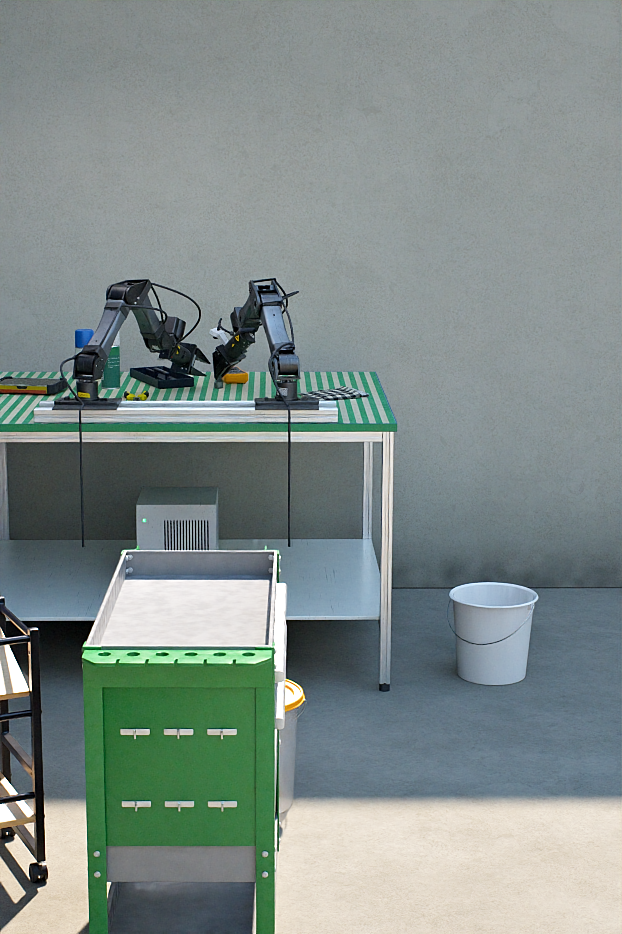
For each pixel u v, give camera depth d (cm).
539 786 440.3
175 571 372.3
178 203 595.7
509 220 599.5
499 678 518.3
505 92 590.4
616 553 625.4
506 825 415.9
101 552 585.1
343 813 422.7
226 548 591.2
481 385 611.4
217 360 555.1
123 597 355.0
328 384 567.7
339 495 618.6
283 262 600.8
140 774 309.1
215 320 604.5
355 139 592.5
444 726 483.7
